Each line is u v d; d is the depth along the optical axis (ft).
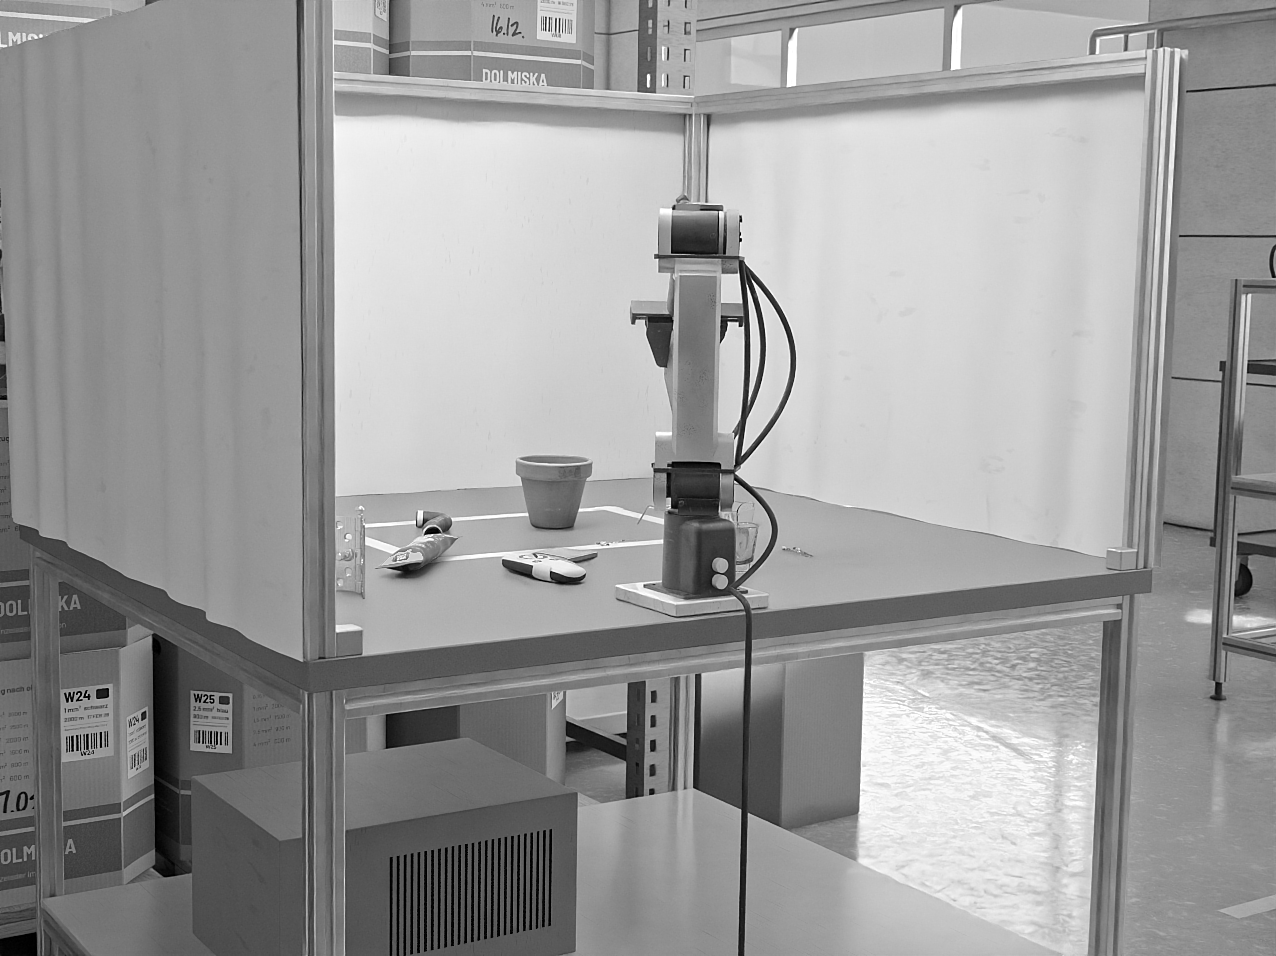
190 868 10.615
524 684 6.575
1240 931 11.168
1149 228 7.959
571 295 10.647
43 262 8.359
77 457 8.087
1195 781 14.314
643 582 7.300
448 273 10.219
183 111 6.756
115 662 10.073
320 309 5.995
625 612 6.977
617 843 10.201
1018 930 11.110
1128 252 8.222
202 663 10.517
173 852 10.750
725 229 6.945
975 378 9.075
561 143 10.496
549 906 8.523
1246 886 11.963
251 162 6.168
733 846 10.183
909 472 9.554
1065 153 8.500
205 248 6.568
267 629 6.273
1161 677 17.796
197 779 8.643
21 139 8.589
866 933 8.928
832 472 10.034
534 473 8.886
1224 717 16.306
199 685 10.536
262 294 6.169
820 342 10.122
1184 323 27.446
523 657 6.517
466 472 10.407
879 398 9.742
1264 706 16.730
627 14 38.986
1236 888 11.922
